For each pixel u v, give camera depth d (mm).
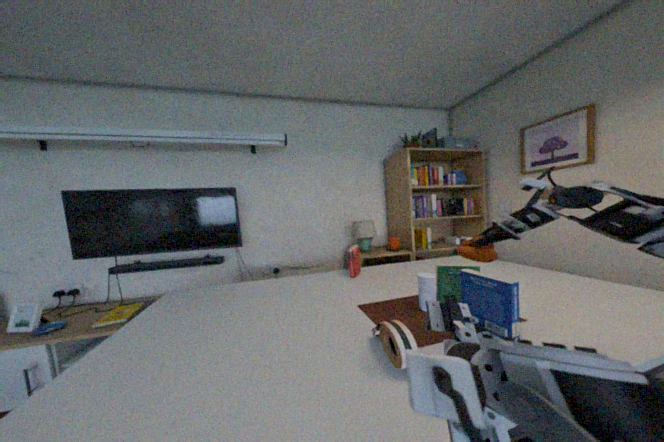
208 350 494
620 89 929
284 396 358
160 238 1269
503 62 1238
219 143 1291
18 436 312
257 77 1263
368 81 1356
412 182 1454
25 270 1221
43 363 905
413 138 1556
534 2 877
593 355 105
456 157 1672
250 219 1487
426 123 1766
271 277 1541
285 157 1520
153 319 664
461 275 559
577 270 1122
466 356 167
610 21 936
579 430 80
